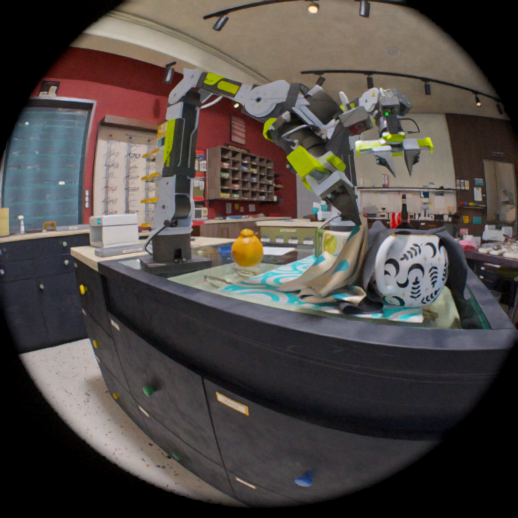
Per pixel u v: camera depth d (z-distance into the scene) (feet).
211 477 1.448
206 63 7.388
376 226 1.369
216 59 7.758
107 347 2.178
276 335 0.840
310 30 6.268
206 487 1.657
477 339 0.491
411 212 13.311
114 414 2.735
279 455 0.908
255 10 5.206
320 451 0.770
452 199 11.625
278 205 15.734
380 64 7.841
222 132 11.302
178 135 1.594
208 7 4.822
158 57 5.935
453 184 11.496
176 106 1.585
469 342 0.495
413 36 5.141
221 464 1.256
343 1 4.345
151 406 1.730
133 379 1.840
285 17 5.588
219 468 1.295
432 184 11.920
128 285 1.487
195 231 9.338
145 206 8.210
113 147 6.858
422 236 0.814
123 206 7.462
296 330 0.793
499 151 8.915
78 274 2.556
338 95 11.793
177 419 1.457
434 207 12.398
